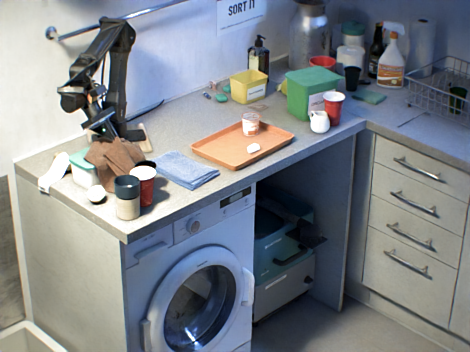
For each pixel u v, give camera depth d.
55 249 3.249
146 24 3.463
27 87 3.187
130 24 3.408
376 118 3.565
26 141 3.270
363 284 4.046
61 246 3.208
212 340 3.437
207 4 3.644
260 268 3.708
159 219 2.951
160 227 2.968
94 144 3.134
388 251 3.777
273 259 3.740
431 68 3.911
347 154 3.668
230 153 3.311
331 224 3.873
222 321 3.456
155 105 3.639
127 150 3.099
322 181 3.823
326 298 4.057
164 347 3.244
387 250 3.779
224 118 3.550
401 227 3.680
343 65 3.880
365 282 3.936
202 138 3.411
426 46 3.830
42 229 3.267
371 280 3.906
